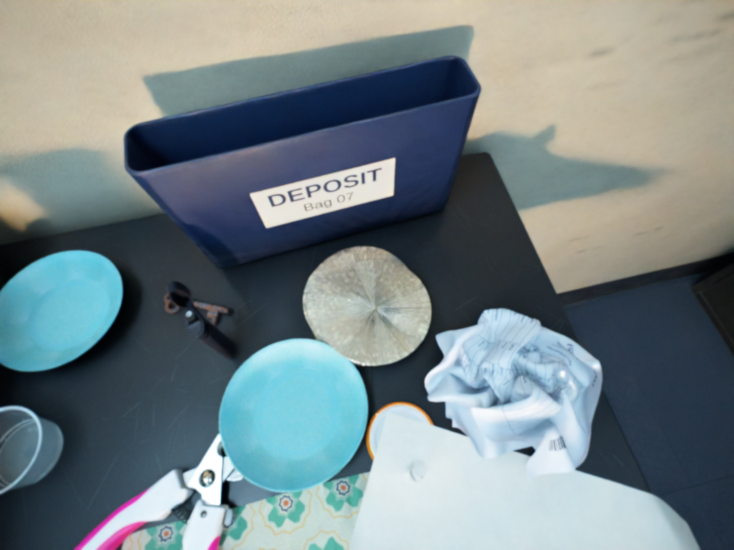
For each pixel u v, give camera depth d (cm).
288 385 34.2
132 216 43.8
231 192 30.1
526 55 37.1
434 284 38.7
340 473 31.5
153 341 36.5
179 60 30.2
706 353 109.9
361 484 31.1
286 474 30.3
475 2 31.5
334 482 31.1
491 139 46.3
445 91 33.5
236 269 39.7
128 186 39.9
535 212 64.4
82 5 25.7
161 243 41.2
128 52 28.9
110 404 34.1
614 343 111.5
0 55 27.1
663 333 112.6
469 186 44.0
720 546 90.3
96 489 31.2
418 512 30.1
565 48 37.4
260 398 33.6
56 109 31.3
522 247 40.5
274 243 38.0
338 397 33.8
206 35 29.1
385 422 32.4
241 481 31.3
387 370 35.1
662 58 41.4
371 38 32.2
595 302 117.1
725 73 45.6
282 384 34.2
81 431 33.1
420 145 31.8
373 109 32.9
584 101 44.3
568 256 85.1
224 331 36.8
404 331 34.3
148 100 32.4
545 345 35.1
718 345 110.9
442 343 34.0
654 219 78.2
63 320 37.1
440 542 29.2
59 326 36.8
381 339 34.0
